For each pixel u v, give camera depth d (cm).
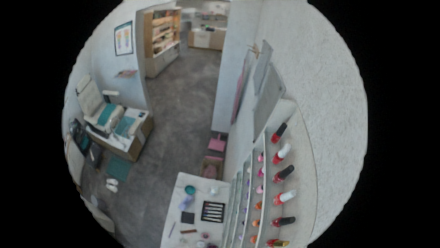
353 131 10.1
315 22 16.0
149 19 207.2
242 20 102.6
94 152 143.9
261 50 78.8
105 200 120.3
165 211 143.2
